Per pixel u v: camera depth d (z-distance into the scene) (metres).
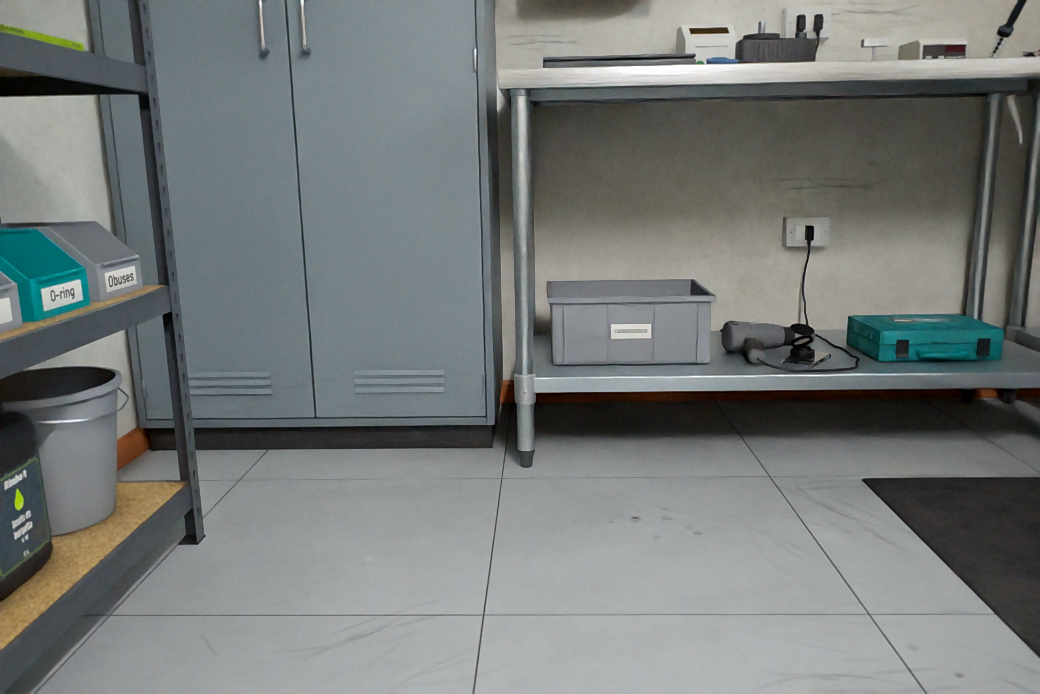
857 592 1.422
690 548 1.595
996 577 1.453
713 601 1.402
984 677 1.185
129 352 2.152
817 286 2.501
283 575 1.520
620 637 1.302
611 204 2.467
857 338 2.184
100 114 2.025
